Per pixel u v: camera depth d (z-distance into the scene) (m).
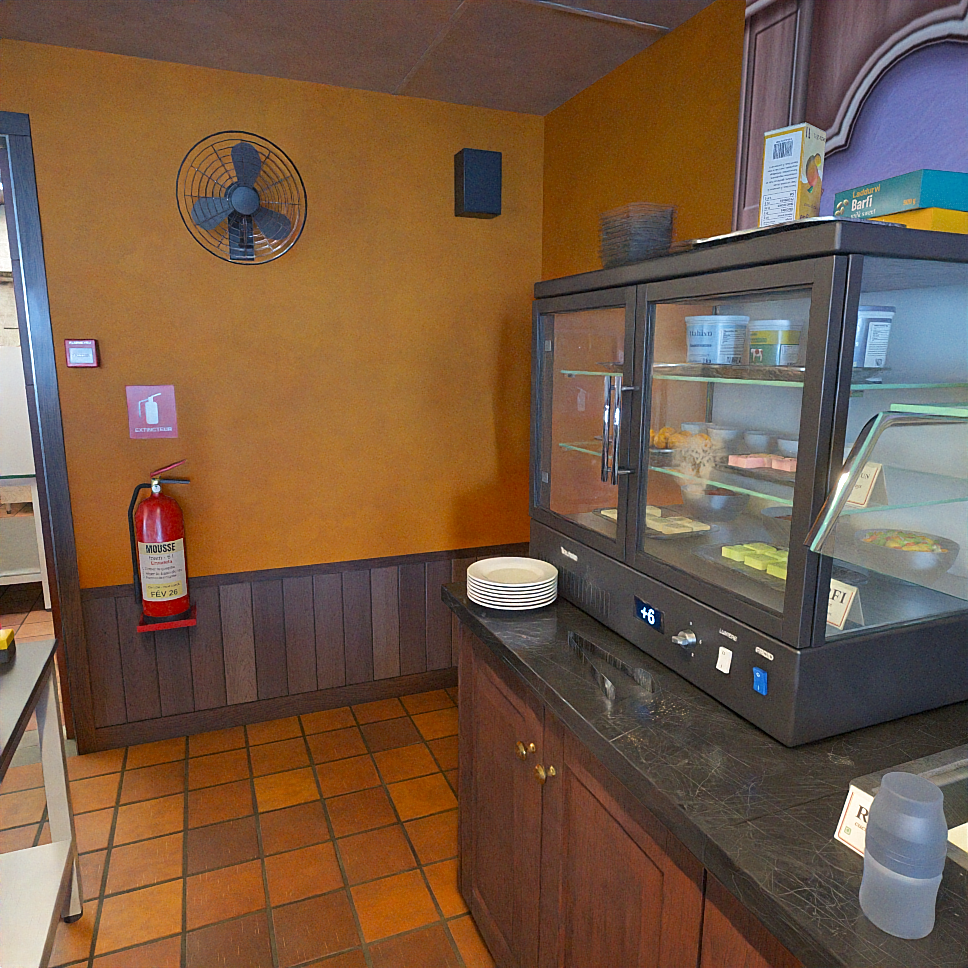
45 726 1.647
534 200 2.756
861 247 0.800
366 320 2.592
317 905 1.810
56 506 2.310
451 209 2.639
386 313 2.615
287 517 2.609
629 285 1.184
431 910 1.796
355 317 2.575
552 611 1.407
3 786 2.299
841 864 0.711
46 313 2.205
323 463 2.625
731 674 0.995
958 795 0.872
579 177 2.502
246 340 2.447
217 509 2.510
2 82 2.067
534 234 2.781
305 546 2.654
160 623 2.322
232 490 2.518
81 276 2.229
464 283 2.708
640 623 1.200
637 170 2.180
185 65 2.234
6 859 1.641
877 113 1.418
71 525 2.337
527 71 2.281
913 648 0.962
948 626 0.983
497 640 1.279
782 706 0.909
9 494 6.087
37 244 2.165
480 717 1.510
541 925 1.279
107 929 1.732
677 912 0.883
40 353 2.218
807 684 0.894
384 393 2.666
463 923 1.756
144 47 2.112
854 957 0.601
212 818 2.146
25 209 2.138
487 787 1.499
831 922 0.638
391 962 1.643
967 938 0.621
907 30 1.348
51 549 2.425
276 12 1.892
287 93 2.359
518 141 2.690
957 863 0.712
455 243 2.667
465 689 1.586
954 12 1.265
